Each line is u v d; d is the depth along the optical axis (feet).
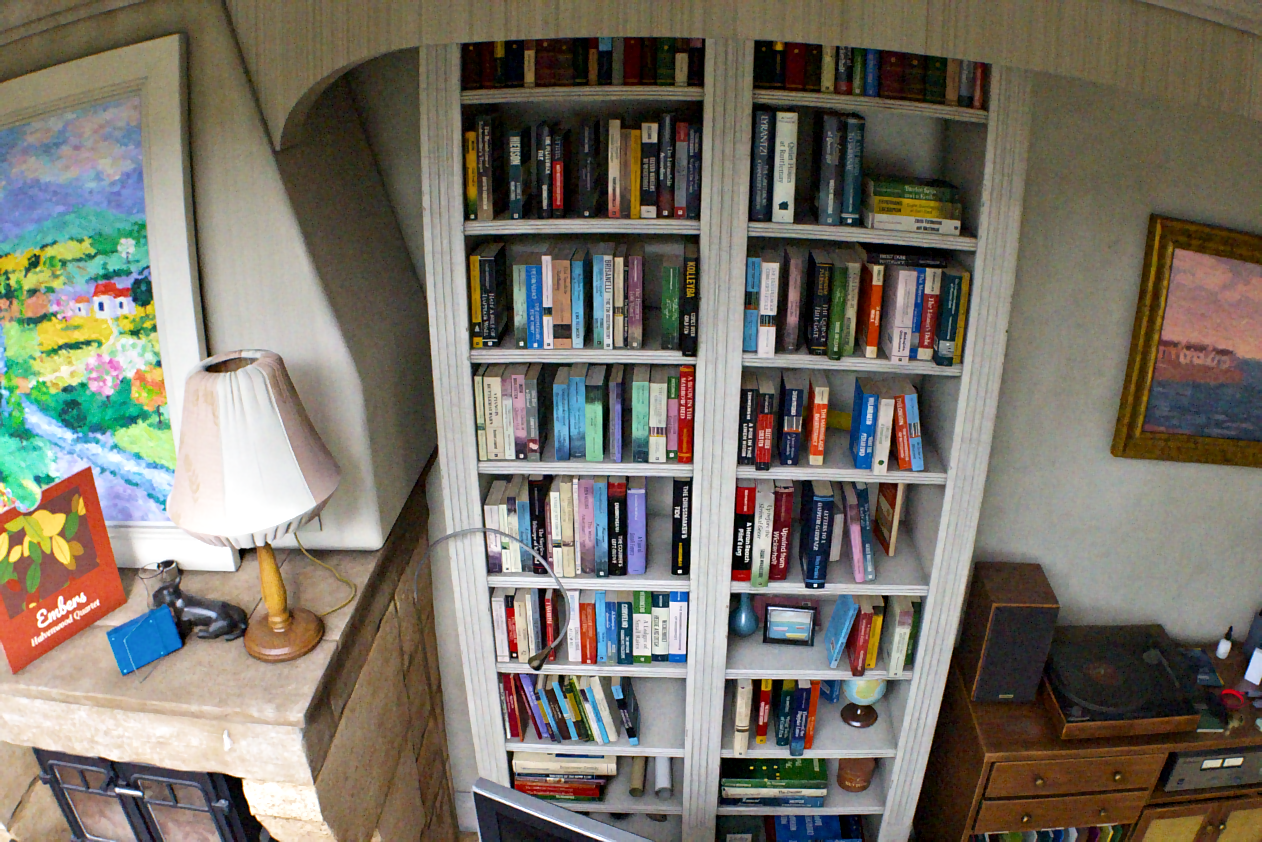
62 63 4.557
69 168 4.861
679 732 8.405
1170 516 8.272
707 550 7.198
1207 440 7.762
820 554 7.158
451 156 5.753
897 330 6.294
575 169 6.807
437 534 8.423
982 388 6.537
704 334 6.368
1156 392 7.602
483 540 7.181
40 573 5.083
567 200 6.198
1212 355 7.402
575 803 8.576
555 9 4.733
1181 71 4.743
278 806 5.557
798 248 7.110
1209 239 6.833
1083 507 8.239
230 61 4.700
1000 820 8.023
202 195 5.111
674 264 6.247
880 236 6.024
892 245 6.410
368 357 5.988
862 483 7.119
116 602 5.702
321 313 5.540
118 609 5.713
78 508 5.255
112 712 5.204
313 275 5.431
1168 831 8.225
